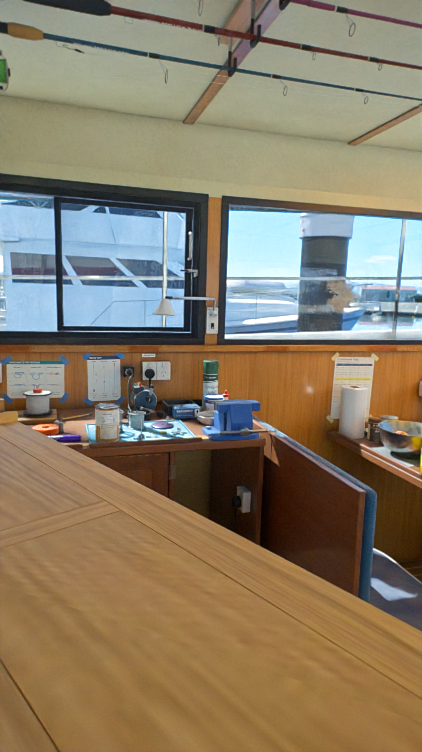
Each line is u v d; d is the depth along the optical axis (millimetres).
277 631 530
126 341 2006
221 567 650
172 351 2057
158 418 1859
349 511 1243
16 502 834
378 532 2529
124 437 1587
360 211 2211
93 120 1788
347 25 1202
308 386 2282
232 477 1914
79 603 568
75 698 437
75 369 1970
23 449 1116
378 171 2164
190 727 412
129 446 1507
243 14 1133
